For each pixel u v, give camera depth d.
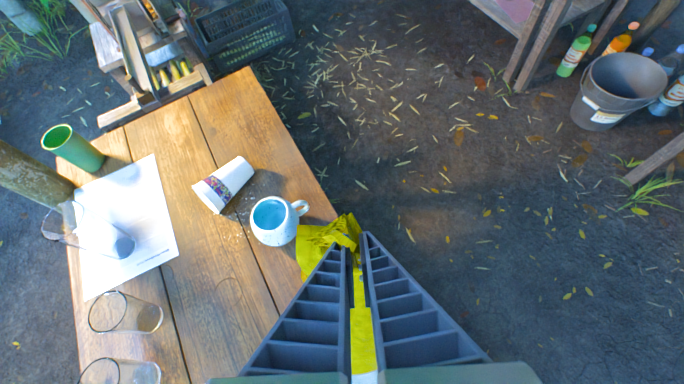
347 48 2.219
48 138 0.776
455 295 1.440
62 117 2.293
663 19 1.646
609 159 1.622
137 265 0.710
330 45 2.254
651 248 1.420
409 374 0.069
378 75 2.073
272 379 0.072
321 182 1.784
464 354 0.084
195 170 0.805
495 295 1.418
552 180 1.614
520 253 1.482
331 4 2.451
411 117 1.895
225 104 0.890
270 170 0.775
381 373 0.071
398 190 1.702
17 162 0.706
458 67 2.012
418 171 1.735
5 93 2.486
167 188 0.793
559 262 1.443
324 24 2.360
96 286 0.701
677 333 1.276
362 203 1.697
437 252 1.534
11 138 2.267
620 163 1.606
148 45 1.335
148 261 0.711
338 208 1.702
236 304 0.646
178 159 0.828
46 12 2.744
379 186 1.727
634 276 1.380
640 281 1.369
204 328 0.633
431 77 2.008
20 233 1.901
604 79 1.680
